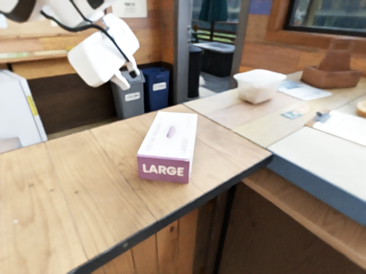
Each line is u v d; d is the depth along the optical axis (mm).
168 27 2845
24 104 1897
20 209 444
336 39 1095
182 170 498
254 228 824
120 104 2784
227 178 536
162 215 438
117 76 445
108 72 412
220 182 523
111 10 2509
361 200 484
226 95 1041
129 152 623
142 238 417
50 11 442
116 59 443
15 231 401
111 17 486
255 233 829
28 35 2144
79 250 372
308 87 1151
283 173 629
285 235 710
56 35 2280
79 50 374
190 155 498
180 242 839
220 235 1039
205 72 5400
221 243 1054
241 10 1923
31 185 503
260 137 709
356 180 539
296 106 939
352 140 697
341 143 687
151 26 2878
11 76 1914
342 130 750
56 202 461
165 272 875
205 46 5032
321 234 603
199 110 884
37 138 2084
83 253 368
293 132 744
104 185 507
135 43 522
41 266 348
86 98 2779
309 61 1607
